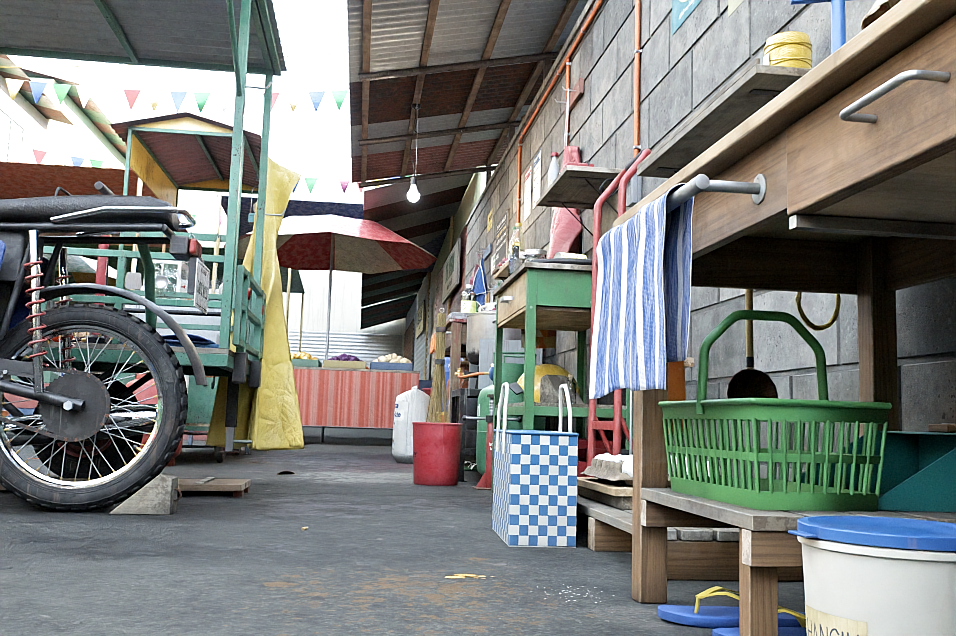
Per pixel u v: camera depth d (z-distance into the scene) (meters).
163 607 1.259
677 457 1.321
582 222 3.933
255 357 3.490
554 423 4.323
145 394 4.429
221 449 4.897
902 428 1.564
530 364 2.935
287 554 1.772
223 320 2.888
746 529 1.028
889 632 0.817
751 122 0.991
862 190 0.853
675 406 1.322
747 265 1.524
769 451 1.083
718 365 2.366
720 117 1.998
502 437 2.168
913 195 0.862
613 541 1.957
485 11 4.610
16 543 1.805
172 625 1.155
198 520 2.284
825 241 1.547
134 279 4.756
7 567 1.533
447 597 1.393
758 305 2.145
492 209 6.758
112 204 2.401
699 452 1.244
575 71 4.207
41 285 2.518
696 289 2.549
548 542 1.990
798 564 1.018
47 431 2.520
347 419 8.712
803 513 1.052
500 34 4.936
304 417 8.661
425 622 1.217
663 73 2.926
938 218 0.950
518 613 1.293
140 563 1.615
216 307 2.890
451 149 6.893
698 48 2.622
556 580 1.574
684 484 1.301
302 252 10.457
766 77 1.763
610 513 1.878
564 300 2.978
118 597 1.317
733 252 1.523
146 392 4.430
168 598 1.321
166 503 2.380
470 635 1.151
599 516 1.916
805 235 1.514
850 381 1.727
